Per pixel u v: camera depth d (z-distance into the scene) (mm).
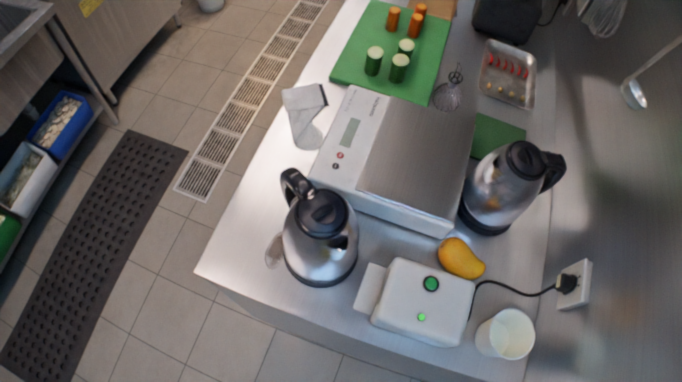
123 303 1507
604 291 540
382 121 835
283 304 741
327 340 1044
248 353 1458
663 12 545
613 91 689
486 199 729
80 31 1474
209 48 2205
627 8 678
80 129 1643
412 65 1022
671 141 466
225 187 1786
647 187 504
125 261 1590
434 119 846
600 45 792
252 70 2124
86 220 1655
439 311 651
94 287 1514
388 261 791
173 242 1649
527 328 656
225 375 1411
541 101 1023
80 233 1634
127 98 2012
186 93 2037
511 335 708
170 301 1530
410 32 1062
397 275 678
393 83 987
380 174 775
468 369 695
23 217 1421
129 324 1468
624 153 599
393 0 1188
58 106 1606
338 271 691
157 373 1388
